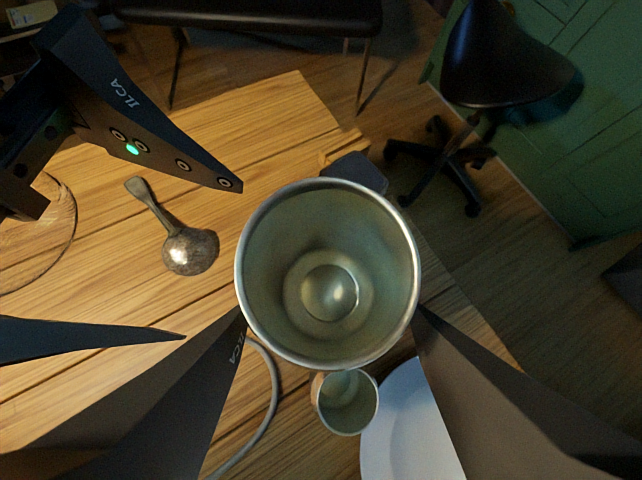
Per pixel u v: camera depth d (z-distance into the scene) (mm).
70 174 400
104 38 106
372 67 1606
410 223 411
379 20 1067
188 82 1468
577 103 996
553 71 763
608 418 1038
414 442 307
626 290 1185
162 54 1525
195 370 65
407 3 1842
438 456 305
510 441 53
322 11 1041
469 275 1198
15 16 1202
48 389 307
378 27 1076
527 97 751
